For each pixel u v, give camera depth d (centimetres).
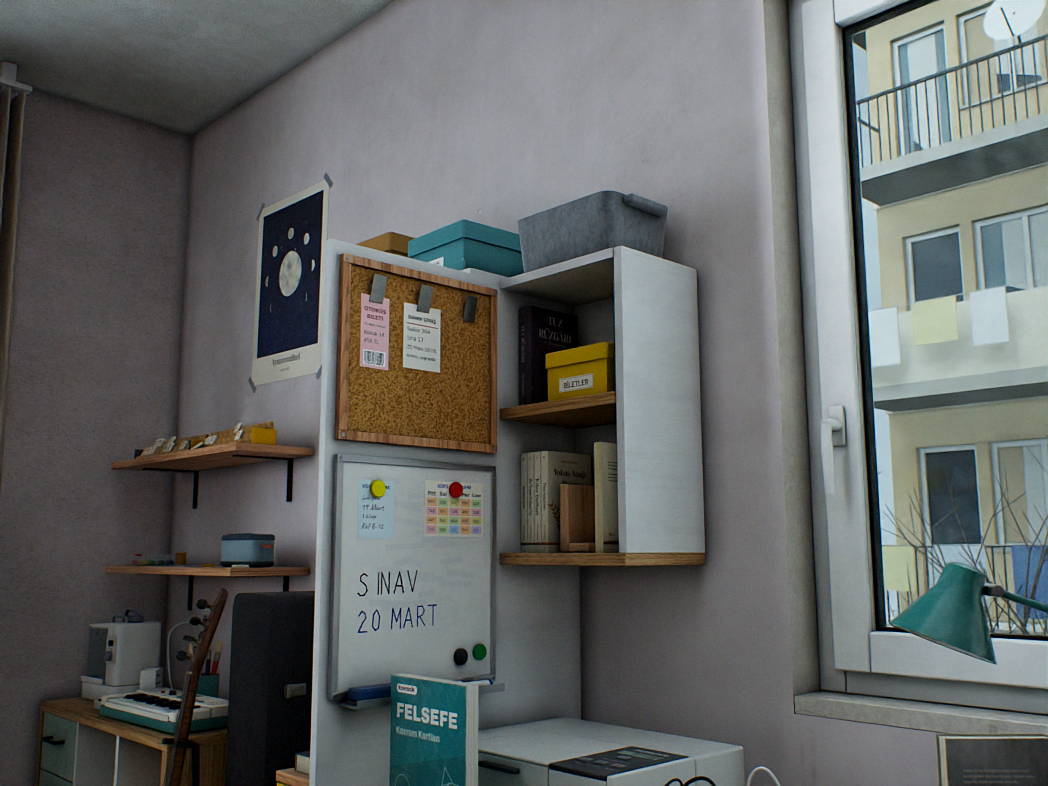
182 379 357.4
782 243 183.4
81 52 310.9
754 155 186.4
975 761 128.9
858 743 159.3
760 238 183.4
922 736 152.1
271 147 326.9
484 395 191.5
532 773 153.9
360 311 173.7
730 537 181.1
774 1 191.8
